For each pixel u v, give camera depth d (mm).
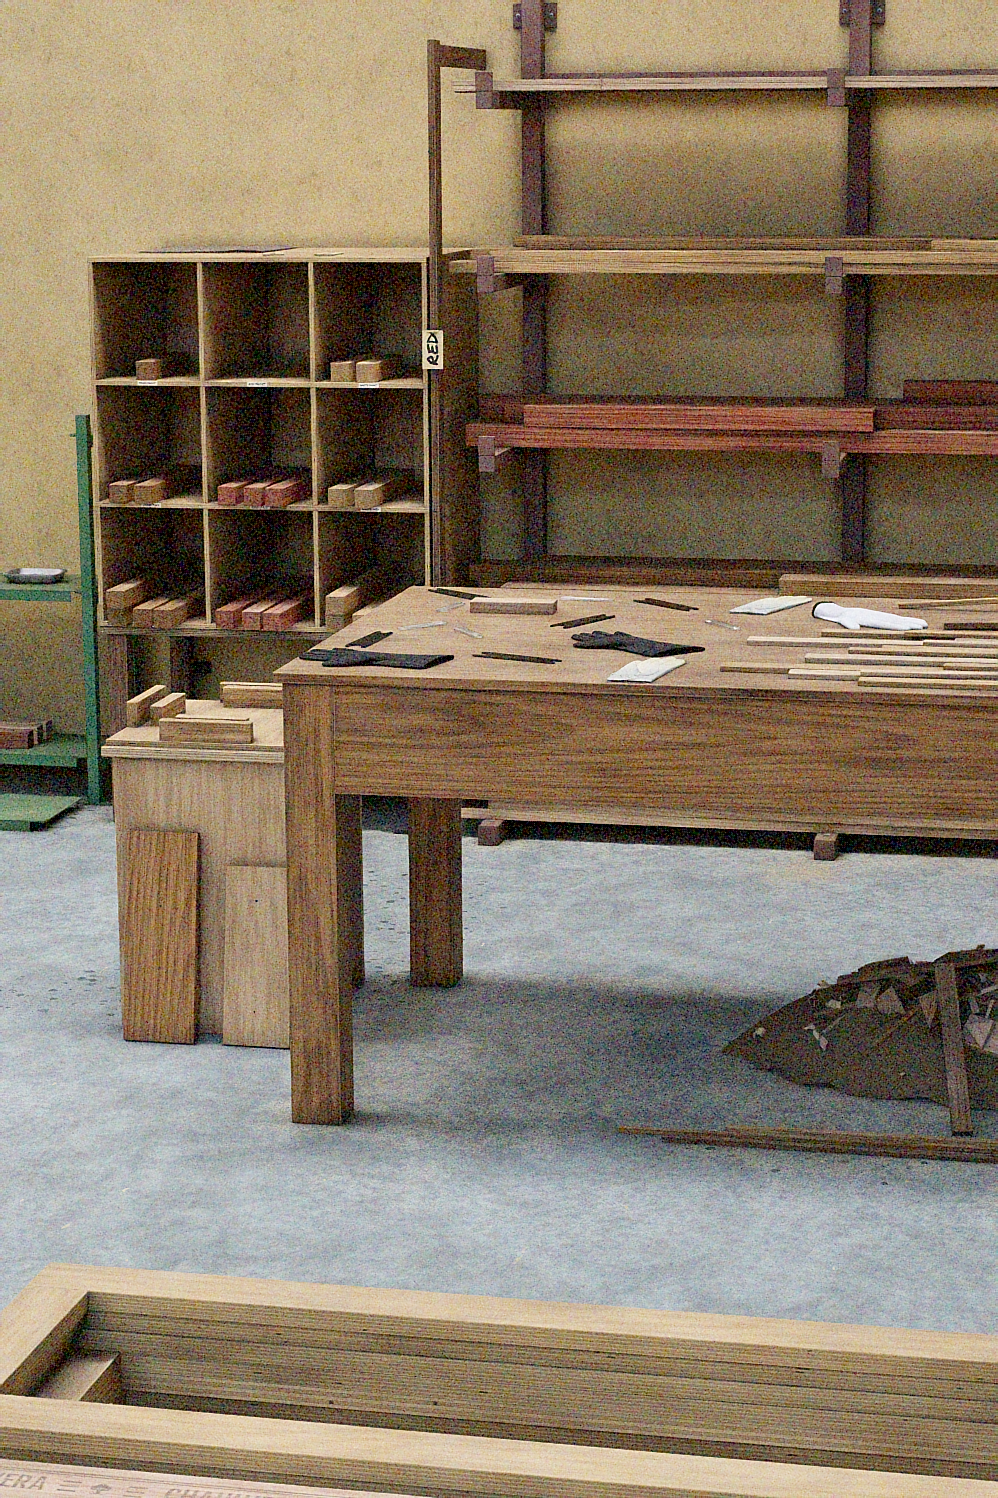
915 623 5443
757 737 4903
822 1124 5187
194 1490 3336
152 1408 3516
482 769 5013
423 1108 5288
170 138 7671
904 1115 5230
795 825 7118
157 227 7725
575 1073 5478
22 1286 4484
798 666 5007
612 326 7526
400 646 5287
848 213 7291
